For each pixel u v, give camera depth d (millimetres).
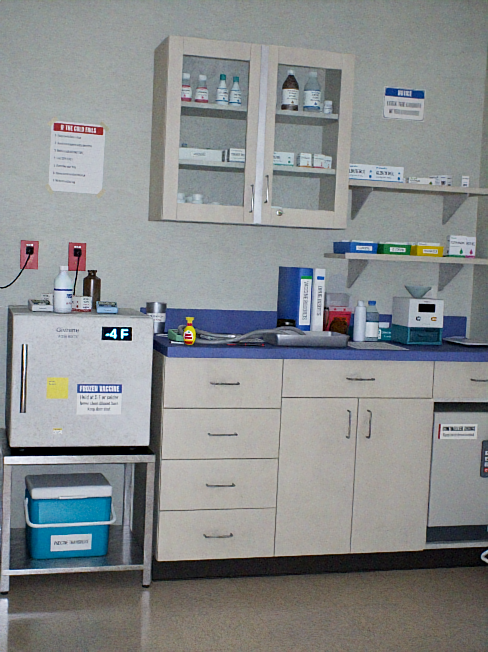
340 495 3835
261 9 4183
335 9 4268
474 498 4013
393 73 4363
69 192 4039
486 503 4029
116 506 4202
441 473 3964
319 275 4034
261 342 3898
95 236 4082
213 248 4217
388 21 4336
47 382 3523
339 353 3740
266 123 3908
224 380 3672
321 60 3945
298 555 3811
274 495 3763
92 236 4078
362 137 4351
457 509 3997
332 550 3846
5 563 3524
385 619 3461
